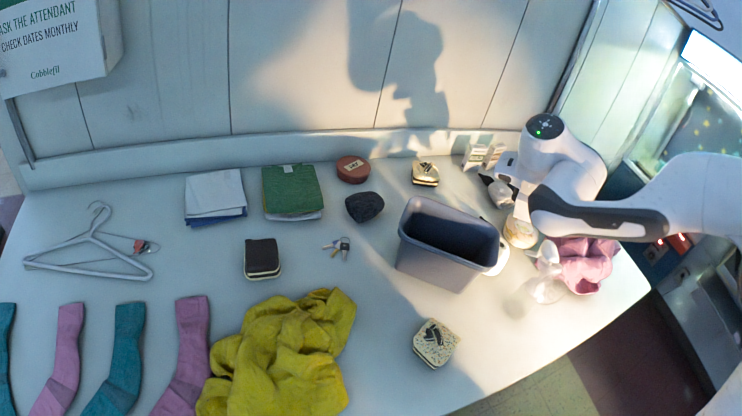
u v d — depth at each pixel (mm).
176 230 691
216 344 496
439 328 596
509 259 816
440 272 677
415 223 747
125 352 443
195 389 441
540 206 488
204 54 656
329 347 539
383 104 923
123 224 663
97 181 730
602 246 796
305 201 785
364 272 715
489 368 585
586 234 442
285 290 645
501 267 752
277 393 466
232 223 742
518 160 615
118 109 652
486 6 783
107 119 654
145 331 504
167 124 737
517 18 833
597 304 742
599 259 725
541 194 488
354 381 533
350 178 900
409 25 771
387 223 836
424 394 532
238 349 493
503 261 738
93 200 687
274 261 634
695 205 276
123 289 550
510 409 1269
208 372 475
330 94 847
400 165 1026
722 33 1102
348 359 563
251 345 481
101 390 381
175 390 431
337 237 773
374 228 815
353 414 487
